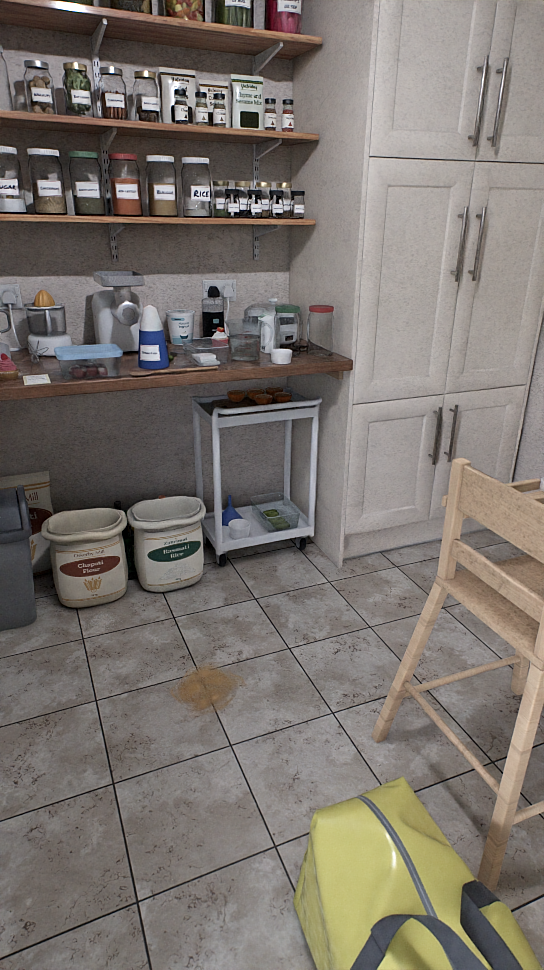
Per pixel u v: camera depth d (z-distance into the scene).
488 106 2.156
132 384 2.011
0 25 2.033
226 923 1.351
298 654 2.155
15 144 2.160
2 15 1.932
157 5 2.174
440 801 1.631
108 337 2.290
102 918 1.359
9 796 1.632
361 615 2.369
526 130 2.254
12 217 1.994
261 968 1.275
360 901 1.111
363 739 1.814
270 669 2.083
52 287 2.368
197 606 2.409
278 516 2.668
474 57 2.073
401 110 2.049
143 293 2.504
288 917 1.364
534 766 1.740
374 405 2.437
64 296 2.395
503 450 2.805
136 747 1.778
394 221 2.184
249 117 2.329
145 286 2.497
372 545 2.779
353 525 2.627
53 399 2.522
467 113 2.136
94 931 1.336
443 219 2.257
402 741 1.810
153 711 1.904
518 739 1.339
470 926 1.010
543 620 1.267
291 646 2.194
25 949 1.307
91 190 2.115
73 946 1.310
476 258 2.322
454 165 2.188
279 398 2.506
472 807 1.617
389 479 2.617
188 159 2.202
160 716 1.886
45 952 1.301
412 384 2.471
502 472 2.855
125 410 2.655
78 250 2.355
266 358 2.302
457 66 2.068
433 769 1.722
